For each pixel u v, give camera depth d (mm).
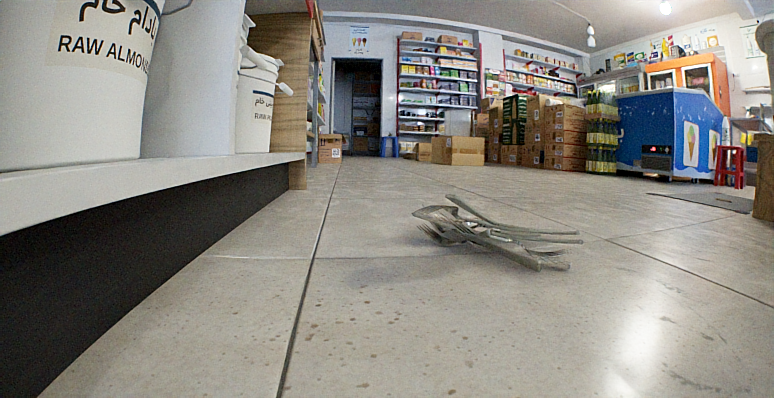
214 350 139
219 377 118
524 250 331
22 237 68
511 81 6052
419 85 5849
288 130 818
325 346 157
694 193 970
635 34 4359
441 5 4987
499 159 3942
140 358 113
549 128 2634
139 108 201
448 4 4918
